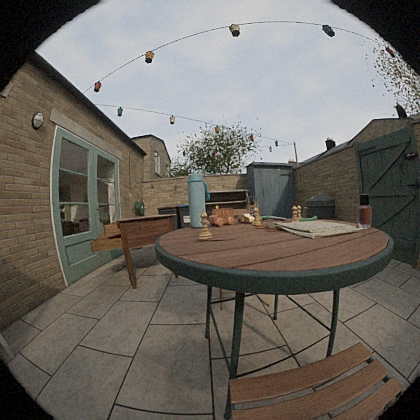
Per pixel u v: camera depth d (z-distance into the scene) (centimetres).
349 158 181.4
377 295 79.2
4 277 48.4
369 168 149.3
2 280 45.4
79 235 163.1
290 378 19.3
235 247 28.4
